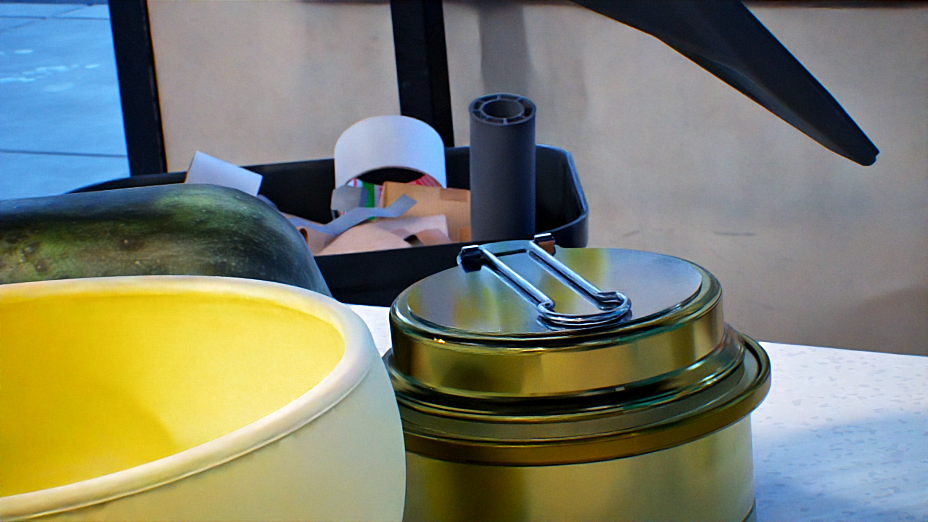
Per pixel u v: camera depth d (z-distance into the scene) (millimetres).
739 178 2210
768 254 2217
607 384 417
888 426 498
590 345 415
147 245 499
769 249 2215
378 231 1745
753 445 494
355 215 1776
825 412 509
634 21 358
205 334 429
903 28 2100
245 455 339
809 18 2138
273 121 2437
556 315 421
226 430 432
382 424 368
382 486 364
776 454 488
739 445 435
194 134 2488
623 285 441
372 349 376
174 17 2460
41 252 498
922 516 451
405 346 432
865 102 2134
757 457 487
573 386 416
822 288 2201
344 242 1734
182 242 500
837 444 491
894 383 523
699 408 424
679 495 423
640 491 420
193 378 434
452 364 422
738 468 435
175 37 2466
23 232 502
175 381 435
